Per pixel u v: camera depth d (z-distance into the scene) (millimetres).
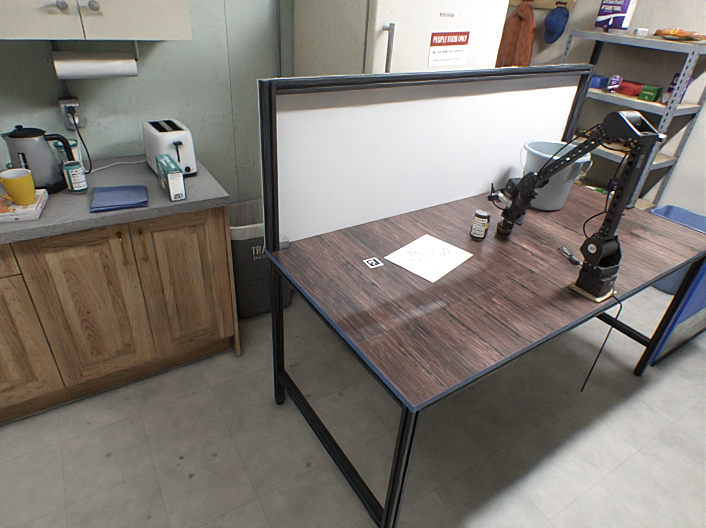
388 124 1701
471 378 1172
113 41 1874
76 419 1923
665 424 2103
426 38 1811
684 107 2780
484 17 1911
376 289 1471
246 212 2507
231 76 2187
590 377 2335
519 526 1654
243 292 2452
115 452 1804
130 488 1683
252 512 1636
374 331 1292
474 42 1947
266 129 1392
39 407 1928
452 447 1923
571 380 2308
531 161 2033
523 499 1744
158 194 1772
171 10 1664
